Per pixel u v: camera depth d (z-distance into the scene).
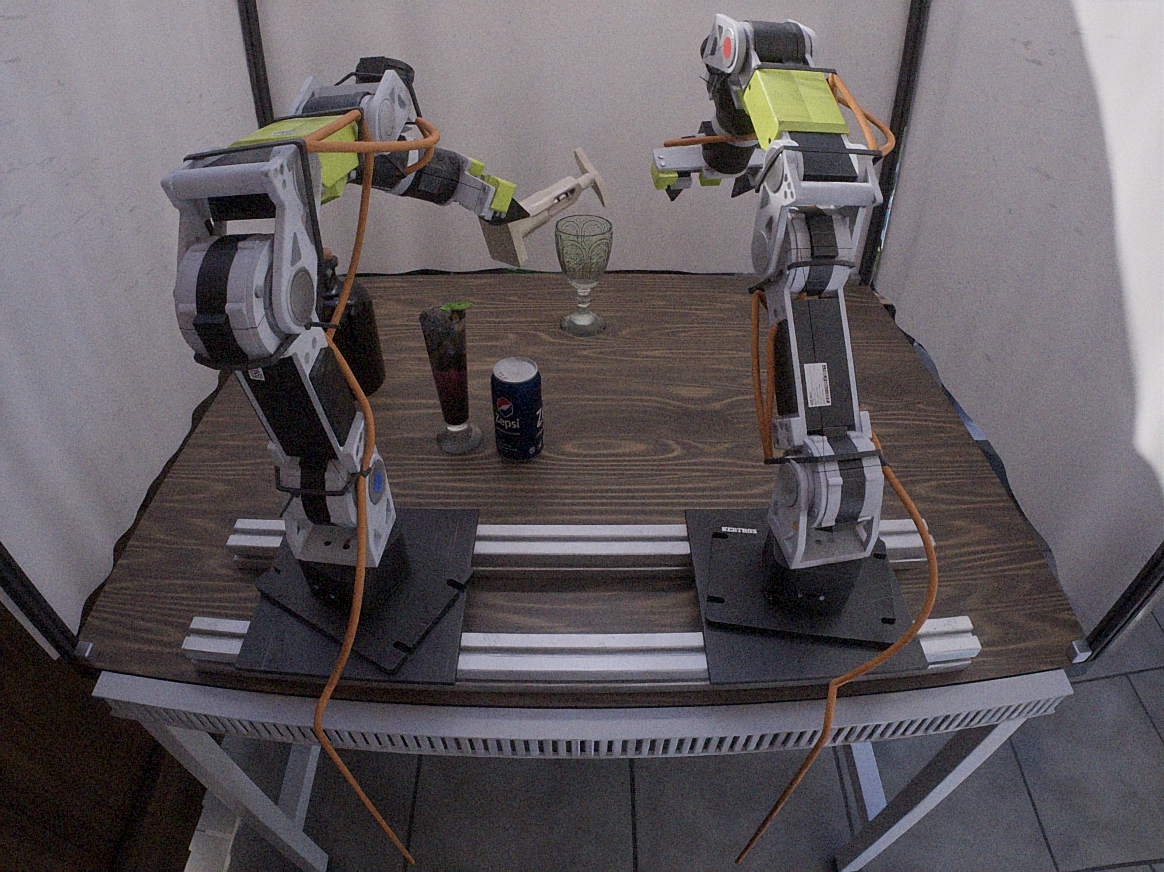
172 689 0.562
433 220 1.173
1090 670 1.423
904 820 0.895
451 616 0.592
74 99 0.565
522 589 0.673
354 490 0.521
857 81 1.002
